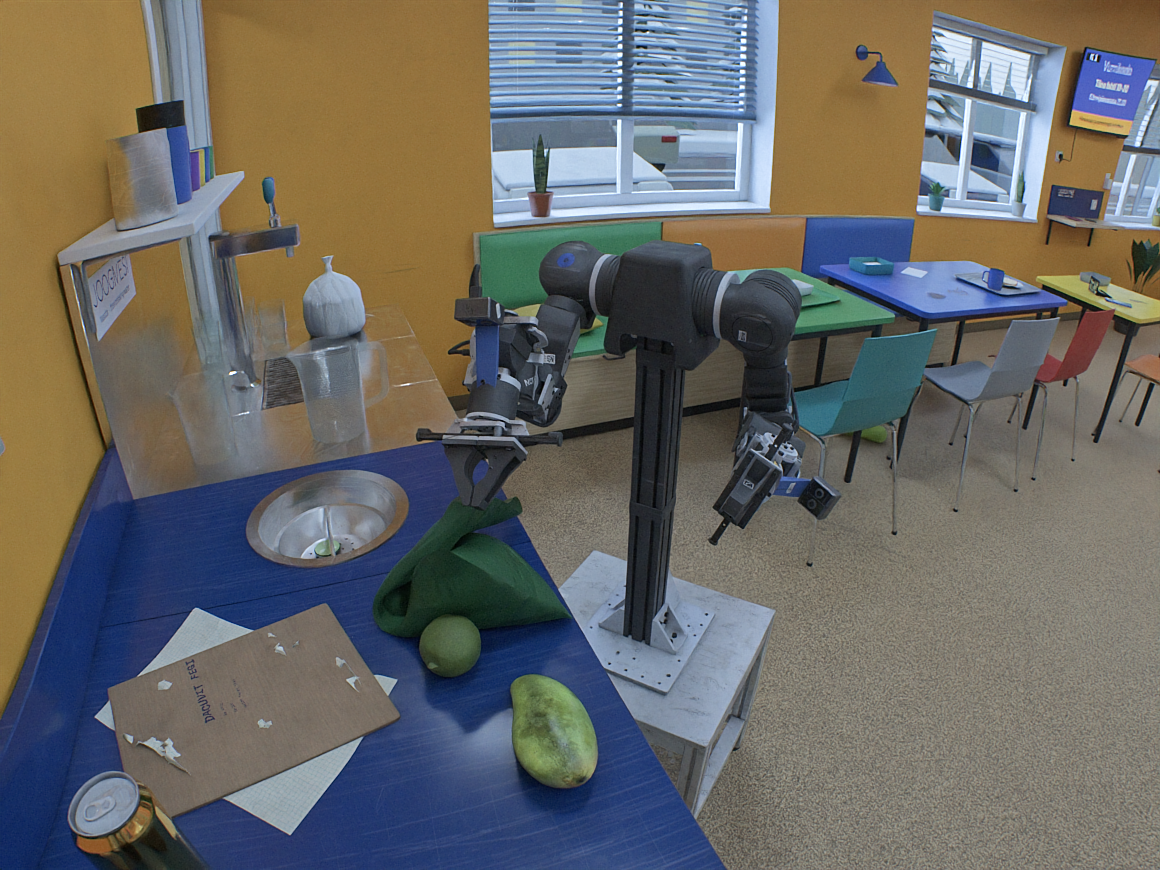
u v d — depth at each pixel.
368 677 0.684
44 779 0.487
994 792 1.414
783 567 2.279
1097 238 4.719
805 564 2.289
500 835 0.532
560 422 2.988
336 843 0.512
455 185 2.826
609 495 2.681
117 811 0.363
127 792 0.377
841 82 3.223
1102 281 3.161
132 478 0.995
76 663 0.621
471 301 0.721
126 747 0.565
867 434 3.030
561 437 0.749
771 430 0.956
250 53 2.226
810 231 3.531
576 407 2.982
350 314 1.625
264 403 1.338
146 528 0.911
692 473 2.821
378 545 0.890
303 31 2.265
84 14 0.926
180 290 1.570
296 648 0.716
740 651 1.317
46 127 0.758
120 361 1.008
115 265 1.010
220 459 1.134
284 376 1.460
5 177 0.639
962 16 3.260
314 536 1.023
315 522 1.029
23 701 0.491
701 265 0.974
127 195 0.833
